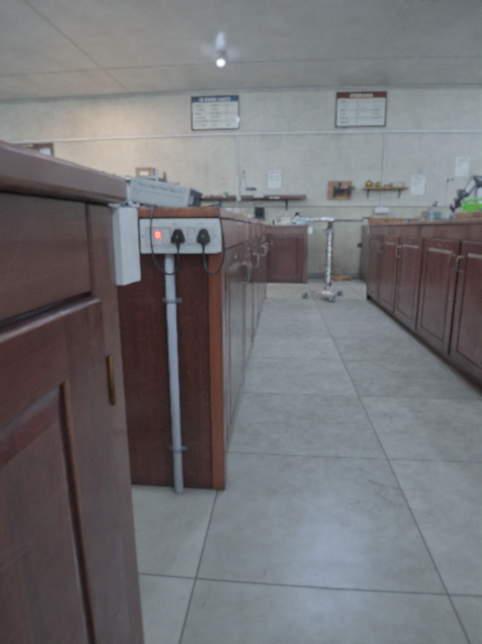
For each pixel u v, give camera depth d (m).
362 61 5.363
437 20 4.228
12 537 0.273
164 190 1.565
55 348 0.329
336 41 4.781
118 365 0.489
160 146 6.817
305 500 1.298
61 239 0.360
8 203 0.288
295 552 1.085
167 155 6.838
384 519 1.206
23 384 0.287
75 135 6.907
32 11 4.008
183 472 1.347
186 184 6.911
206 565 1.043
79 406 0.370
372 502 1.284
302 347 2.979
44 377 0.314
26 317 0.325
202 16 4.202
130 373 1.288
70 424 0.358
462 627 0.861
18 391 0.282
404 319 3.376
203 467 1.336
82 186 0.357
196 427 1.307
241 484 1.383
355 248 6.873
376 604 0.925
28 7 3.929
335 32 4.553
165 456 1.341
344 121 6.458
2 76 5.736
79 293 0.396
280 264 6.308
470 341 2.180
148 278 1.217
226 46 4.930
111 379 0.435
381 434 1.714
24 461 0.287
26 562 0.289
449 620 0.879
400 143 6.454
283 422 1.828
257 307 3.082
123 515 0.510
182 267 1.200
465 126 6.306
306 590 0.966
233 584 0.985
